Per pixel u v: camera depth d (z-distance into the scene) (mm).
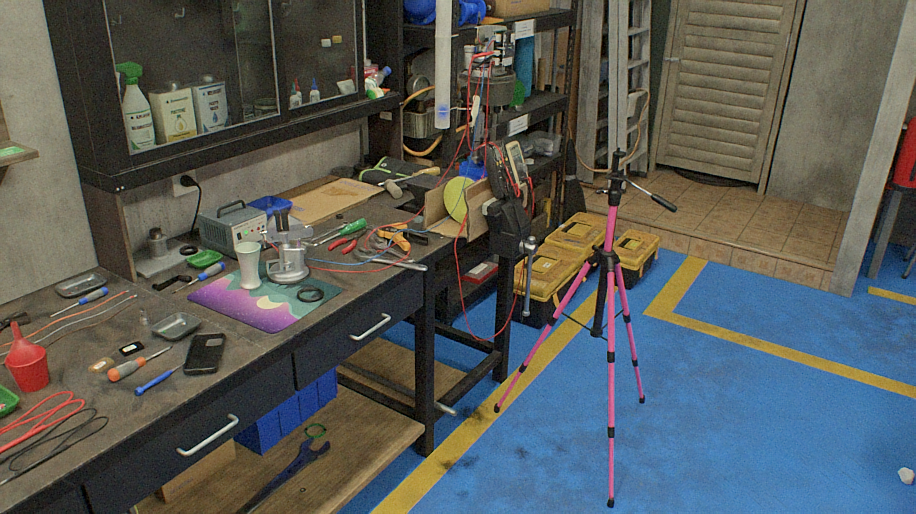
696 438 2510
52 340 1552
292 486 2042
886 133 3163
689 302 3460
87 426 1284
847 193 4269
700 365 2947
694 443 2484
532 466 2365
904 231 4151
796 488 2275
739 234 3931
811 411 2660
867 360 2995
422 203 2312
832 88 4105
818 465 2378
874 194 3288
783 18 4081
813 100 4192
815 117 4220
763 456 2421
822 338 3162
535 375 2859
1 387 1349
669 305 3427
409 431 2287
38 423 1281
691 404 2696
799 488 2275
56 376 1426
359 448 2204
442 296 3098
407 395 2466
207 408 1441
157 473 1365
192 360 1486
